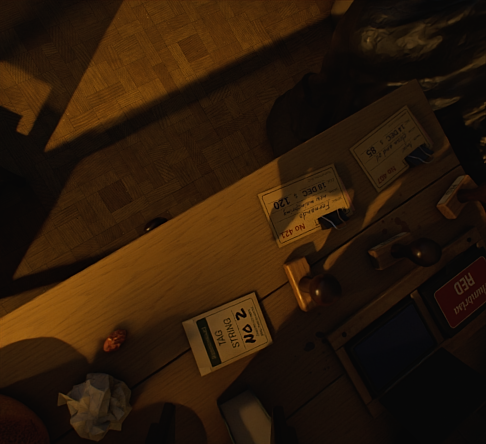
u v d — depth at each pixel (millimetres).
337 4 1240
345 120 441
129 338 367
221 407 376
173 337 378
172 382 375
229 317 386
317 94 872
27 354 344
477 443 420
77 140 1069
